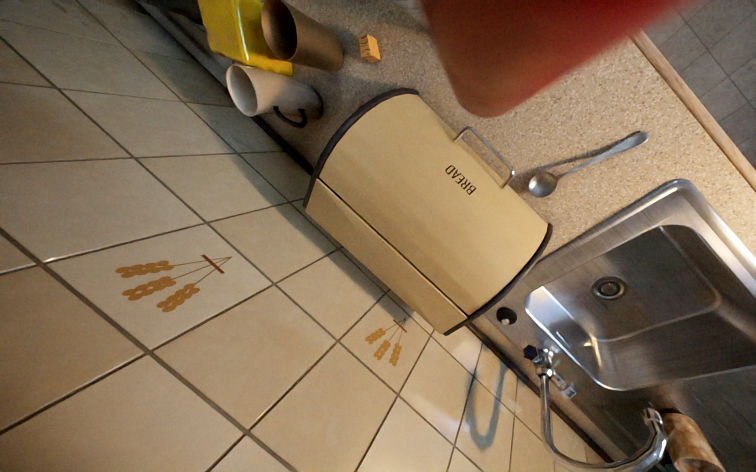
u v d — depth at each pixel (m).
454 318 0.406
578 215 0.418
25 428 0.197
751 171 0.314
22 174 0.278
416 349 0.489
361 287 0.490
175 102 0.461
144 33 0.509
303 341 0.365
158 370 0.259
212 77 0.563
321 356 0.371
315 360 0.360
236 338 0.316
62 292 0.248
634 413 0.589
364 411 0.363
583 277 0.617
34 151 0.295
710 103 0.843
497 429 0.503
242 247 0.387
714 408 0.501
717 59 0.791
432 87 0.408
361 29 0.407
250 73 0.376
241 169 0.469
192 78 0.522
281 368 0.328
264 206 0.455
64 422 0.209
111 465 0.211
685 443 0.486
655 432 0.317
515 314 0.567
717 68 0.800
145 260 0.303
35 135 0.304
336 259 0.491
